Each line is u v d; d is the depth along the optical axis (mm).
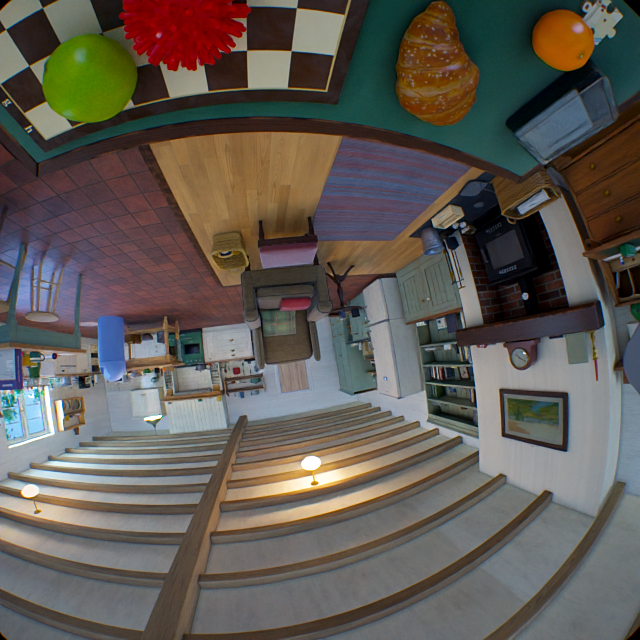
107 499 1856
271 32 101
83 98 69
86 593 574
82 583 638
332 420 4908
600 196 692
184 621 596
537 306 1506
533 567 647
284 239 1535
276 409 6048
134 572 882
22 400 2339
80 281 1544
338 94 169
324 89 162
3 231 678
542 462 1240
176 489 2282
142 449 3551
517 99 155
